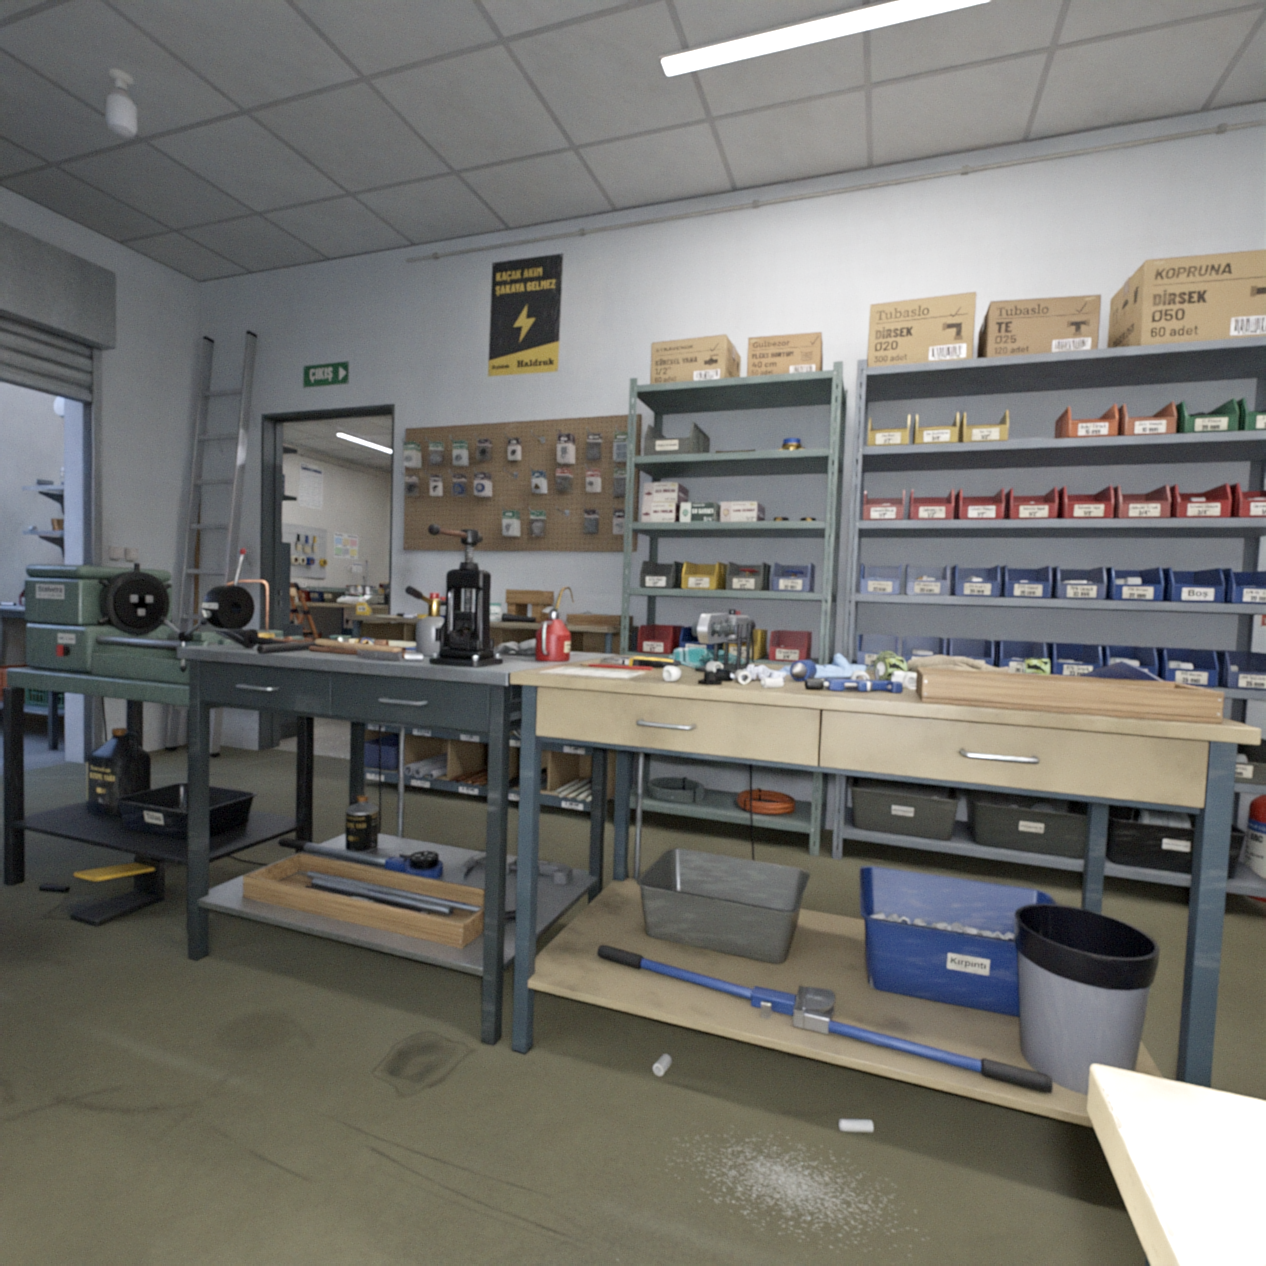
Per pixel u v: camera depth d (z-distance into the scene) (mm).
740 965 1636
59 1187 1165
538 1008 1726
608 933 1772
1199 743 1107
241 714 4458
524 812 1528
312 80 2671
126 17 2403
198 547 4488
